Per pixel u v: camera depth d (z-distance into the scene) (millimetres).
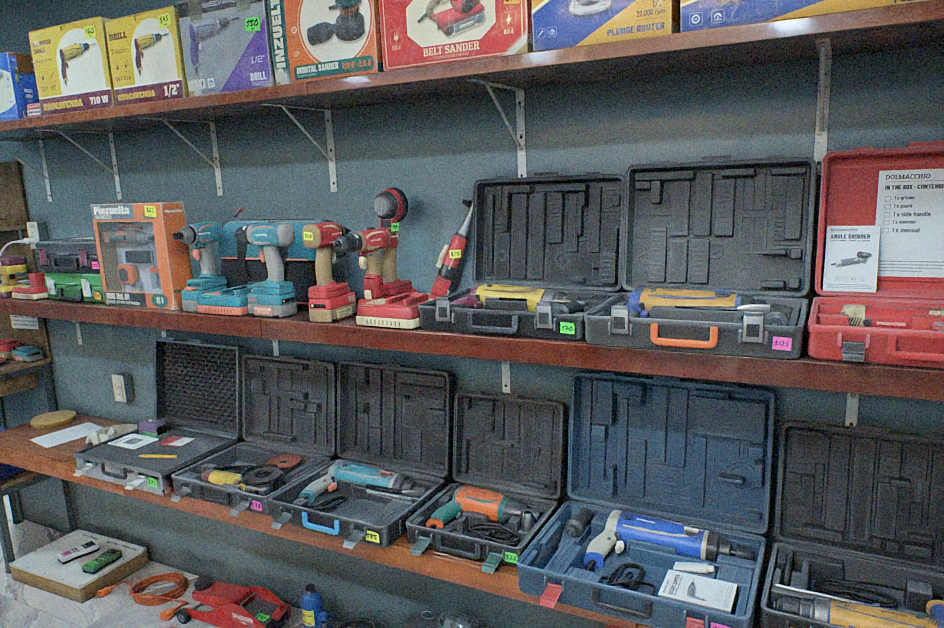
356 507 1979
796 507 1720
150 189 2631
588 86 1792
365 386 2307
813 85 1560
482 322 1632
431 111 2016
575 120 1826
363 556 1943
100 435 2717
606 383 1882
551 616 2171
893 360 1250
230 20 1816
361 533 1879
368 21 1627
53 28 2143
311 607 2490
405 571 2416
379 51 1643
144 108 1993
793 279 1586
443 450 2184
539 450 2024
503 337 1606
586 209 1839
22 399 3336
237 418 2514
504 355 1608
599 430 1905
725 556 1653
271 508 2043
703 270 1692
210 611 2591
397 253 2169
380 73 1611
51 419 2985
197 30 1875
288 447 2431
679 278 1725
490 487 2071
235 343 2583
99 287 2330
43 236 2967
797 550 1678
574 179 1809
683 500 1843
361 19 1634
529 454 2046
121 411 2990
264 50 1785
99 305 2307
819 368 1301
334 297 1865
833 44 1370
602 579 1655
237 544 2807
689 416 1822
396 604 2467
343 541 1968
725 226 1662
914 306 1482
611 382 1876
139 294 2220
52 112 2226
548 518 1896
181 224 2156
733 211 1655
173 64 1940
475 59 1497
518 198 1913
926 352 1224
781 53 1454
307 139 2243
